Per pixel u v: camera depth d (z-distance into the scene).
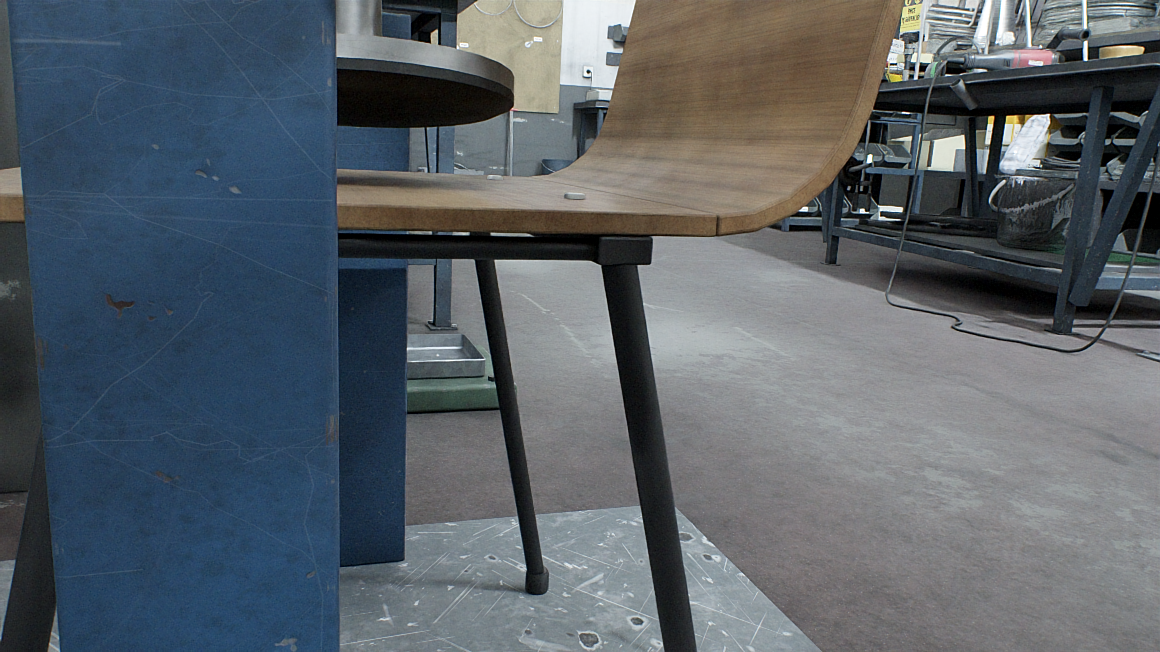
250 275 0.184
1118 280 2.625
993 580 1.029
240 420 0.190
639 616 0.898
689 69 0.668
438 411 1.543
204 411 0.187
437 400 1.535
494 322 0.828
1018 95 3.406
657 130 0.698
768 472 1.341
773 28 0.558
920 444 1.516
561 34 7.351
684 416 1.603
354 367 0.921
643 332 0.448
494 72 0.510
